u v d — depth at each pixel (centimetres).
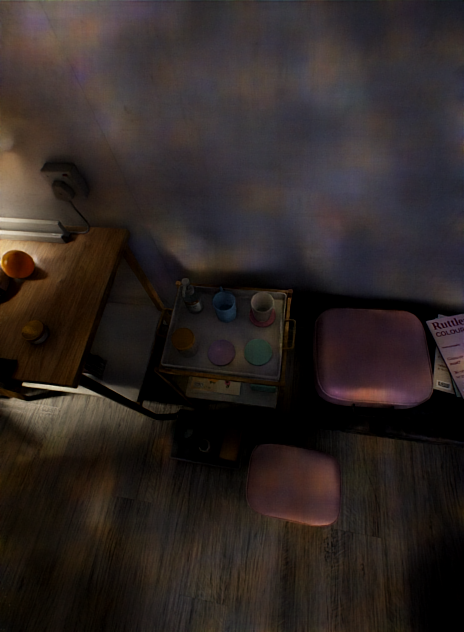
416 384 93.8
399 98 56.9
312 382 106.6
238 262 109.0
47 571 127.8
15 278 95.9
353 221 84.5
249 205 84.7
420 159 66.4
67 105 67.8
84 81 62.1
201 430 143.1
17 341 86.6
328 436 138.9
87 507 136.0
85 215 99.2
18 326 88.6
